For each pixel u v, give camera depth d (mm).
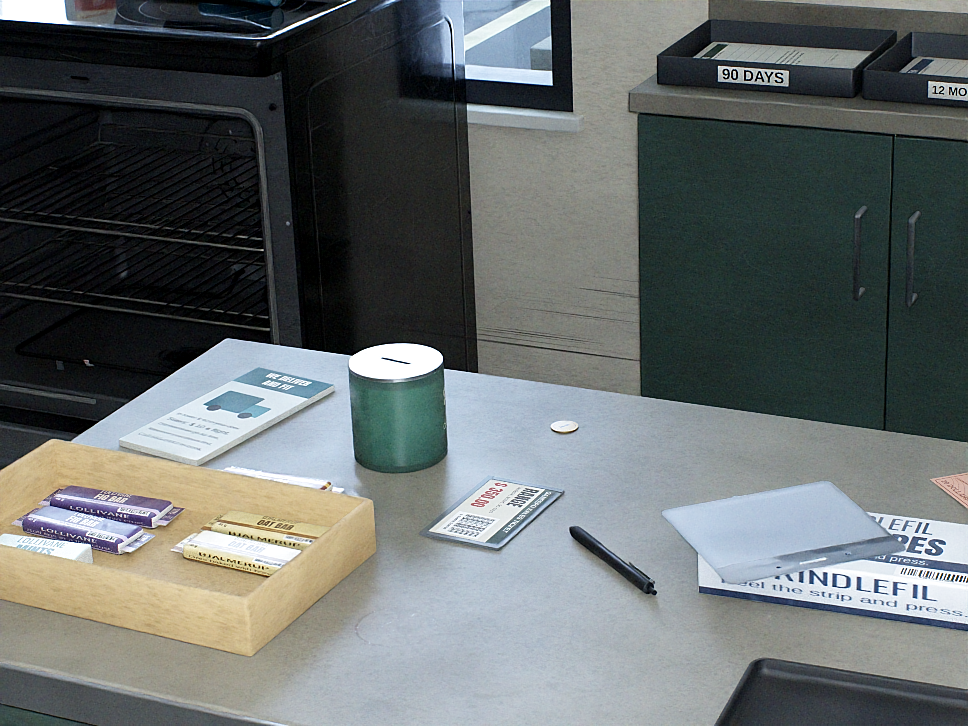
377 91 3472
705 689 1645
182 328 3857
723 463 2018
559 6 3724
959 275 3214
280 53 3184
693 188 3347
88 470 1990
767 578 1756
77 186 3948
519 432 2101
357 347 3520
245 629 1707
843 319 3318
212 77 3270
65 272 3930
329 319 3422
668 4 3623
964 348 3252
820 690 1629
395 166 3561
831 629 1722
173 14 3324
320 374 2258
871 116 3179
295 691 1665
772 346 3385
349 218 3440
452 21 3684
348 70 3376
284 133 3251
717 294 3393
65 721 1778
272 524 1882
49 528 1898
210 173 3761
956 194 3172
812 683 1639
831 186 3250
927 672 1655
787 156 3263
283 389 2205
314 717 1629
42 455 1985
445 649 1716
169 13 3332
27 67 3409
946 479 1966
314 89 3288
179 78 3295
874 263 3264
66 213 3578
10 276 3787
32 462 1974
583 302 3893
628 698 1637
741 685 1618
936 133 3146
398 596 1801
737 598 1773
